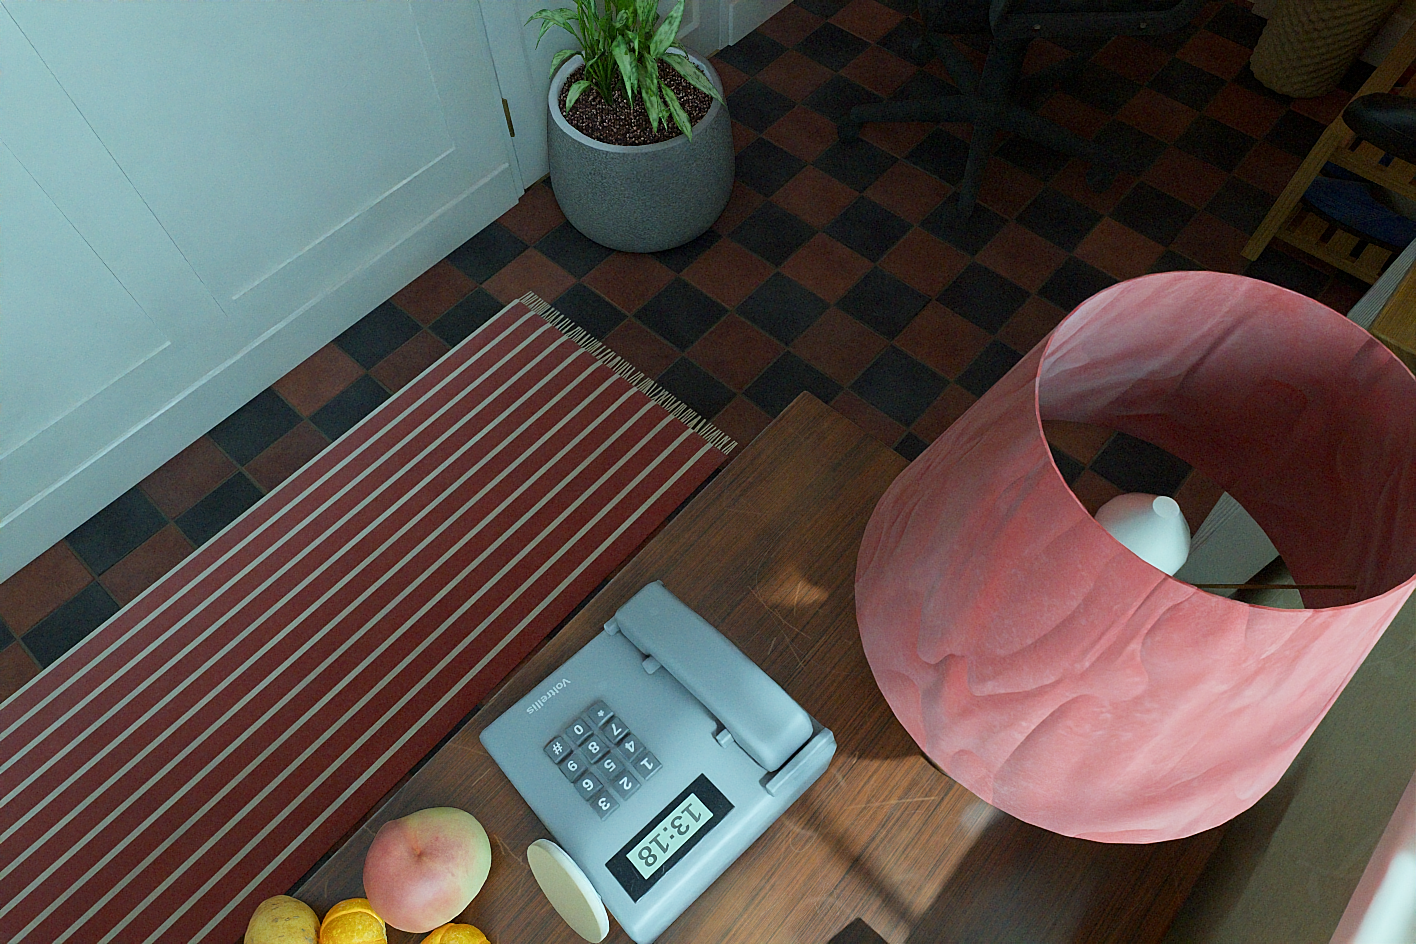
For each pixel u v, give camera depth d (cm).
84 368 154.5
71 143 132.8
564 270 201.2
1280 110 223.5
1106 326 45.7
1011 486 38.5
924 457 50.7
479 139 192.2
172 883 139.4
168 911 137.5
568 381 185.1
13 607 162.8
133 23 129.8
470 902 66.8
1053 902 66.3
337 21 153.0
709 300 196.0
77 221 138.9
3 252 134.3
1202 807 44.4
